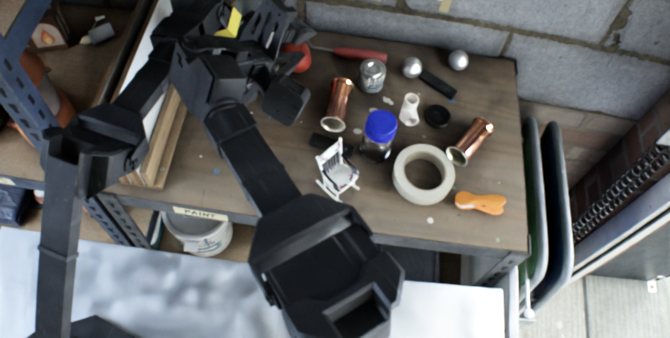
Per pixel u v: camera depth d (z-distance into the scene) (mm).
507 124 1010
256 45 640
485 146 981
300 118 983
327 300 377
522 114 1269
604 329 1714
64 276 548
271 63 627
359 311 388
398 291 376
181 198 888
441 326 795
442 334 788
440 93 1035
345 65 1053
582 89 1150
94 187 538
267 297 402
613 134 1284
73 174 517
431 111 1002
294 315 370
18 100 635
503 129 1003
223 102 506
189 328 768
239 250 1295
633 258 1626
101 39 1029
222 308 787
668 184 1100
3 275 780
